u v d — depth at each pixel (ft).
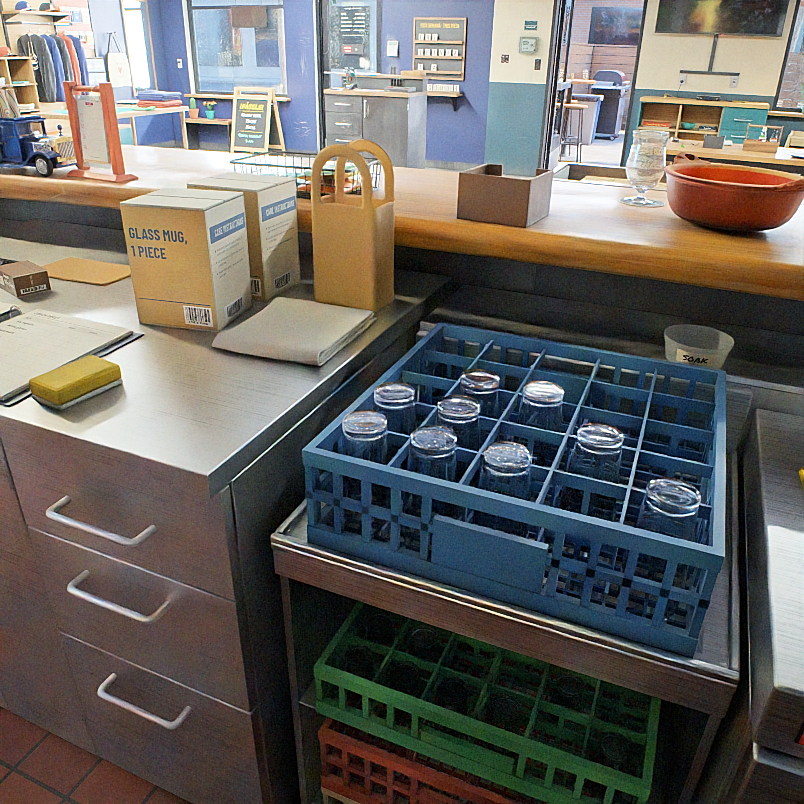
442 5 25.748
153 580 3.262
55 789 4.535
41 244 5.663
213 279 3.845
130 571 3.309
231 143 29.781
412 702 3.234
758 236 4.188
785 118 22.951
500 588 2.729
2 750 4.775
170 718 3.783
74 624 3.764
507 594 2.728
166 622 3.374
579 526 2.458
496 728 3.115
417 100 22.576
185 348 3.771
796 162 15.566
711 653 2.544
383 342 4.068
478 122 27.077
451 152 28.012
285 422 3.168
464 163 27.993
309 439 3.428
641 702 3.622
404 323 4.324
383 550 2.896
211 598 3.134
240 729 3.531
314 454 2.820
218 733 3.640
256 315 4.078
